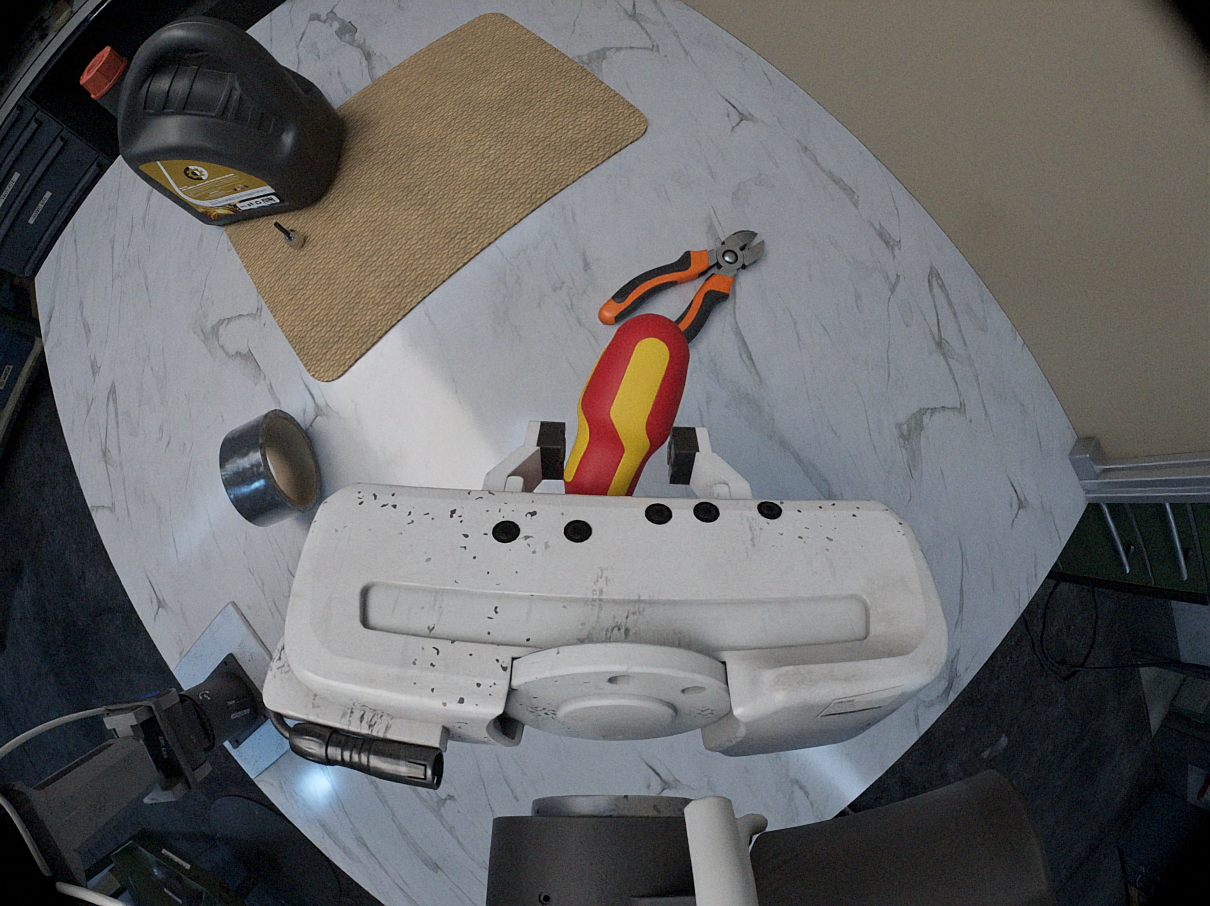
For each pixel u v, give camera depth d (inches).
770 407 17.54
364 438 17.08
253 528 16.65
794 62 17.79
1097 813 45.50
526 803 16.09
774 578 5.33
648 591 5.20
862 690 3.95
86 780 5.57
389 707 4.20
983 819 1.98
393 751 4.09
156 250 17.48
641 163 18.22
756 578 5.33
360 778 15.93
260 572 16.52
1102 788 46.04
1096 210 10.64
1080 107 8.54
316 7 18.94
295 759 15.86
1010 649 48.15
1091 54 6.71
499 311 17.57
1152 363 11.61
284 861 42.12
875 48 13.91
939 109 13.85
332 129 16.21
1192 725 38.38
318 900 42.02
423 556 5.37
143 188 17.77
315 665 4.23
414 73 18.28
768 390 17.59
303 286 17.32
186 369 17.07
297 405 17.10
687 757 16.42
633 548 5.61
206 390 17.03
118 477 16.54
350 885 43.28
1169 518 15.20
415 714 4.27
